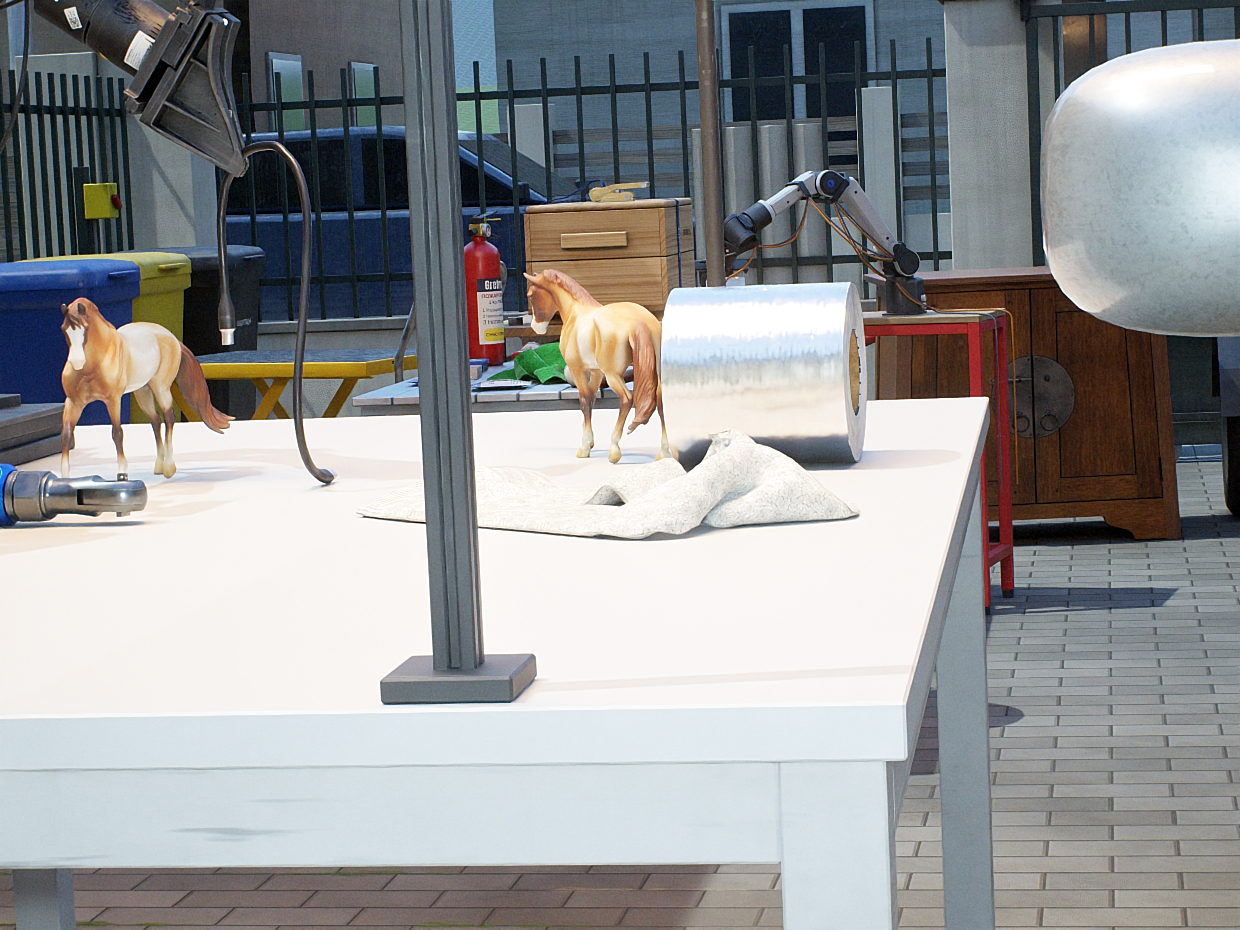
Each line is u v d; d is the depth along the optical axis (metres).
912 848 4.389
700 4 2.664
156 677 1.340
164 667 1.368
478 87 10.111
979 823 2.698
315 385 10.258
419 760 1.232
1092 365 7.694
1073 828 4.471
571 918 4.066
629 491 1.897
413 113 1.232
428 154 1.238
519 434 2.534
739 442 1.829
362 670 1.334
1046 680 5.745
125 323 8.037
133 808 1.265
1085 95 1.153
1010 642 6.215
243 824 1.258
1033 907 4.011
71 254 9.657
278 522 1.945
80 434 2.749
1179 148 1.119
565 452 2.349
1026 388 7.692
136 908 4.234
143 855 1.267
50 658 1.410
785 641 1.362
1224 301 1.134
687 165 10.014
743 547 1.708
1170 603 6.650
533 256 5.906
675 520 1.758
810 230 9.993
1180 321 1.152
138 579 1.687
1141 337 7.691
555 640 1.396
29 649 1.441
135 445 2.599
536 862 1.239
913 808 4.661
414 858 1.247
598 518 1.801
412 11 1.228
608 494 1.910
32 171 9.287
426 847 1.246
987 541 6.587
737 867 4.320
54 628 1.508
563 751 1.222
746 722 1.208
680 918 4.039
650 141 10.027
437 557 1.252
